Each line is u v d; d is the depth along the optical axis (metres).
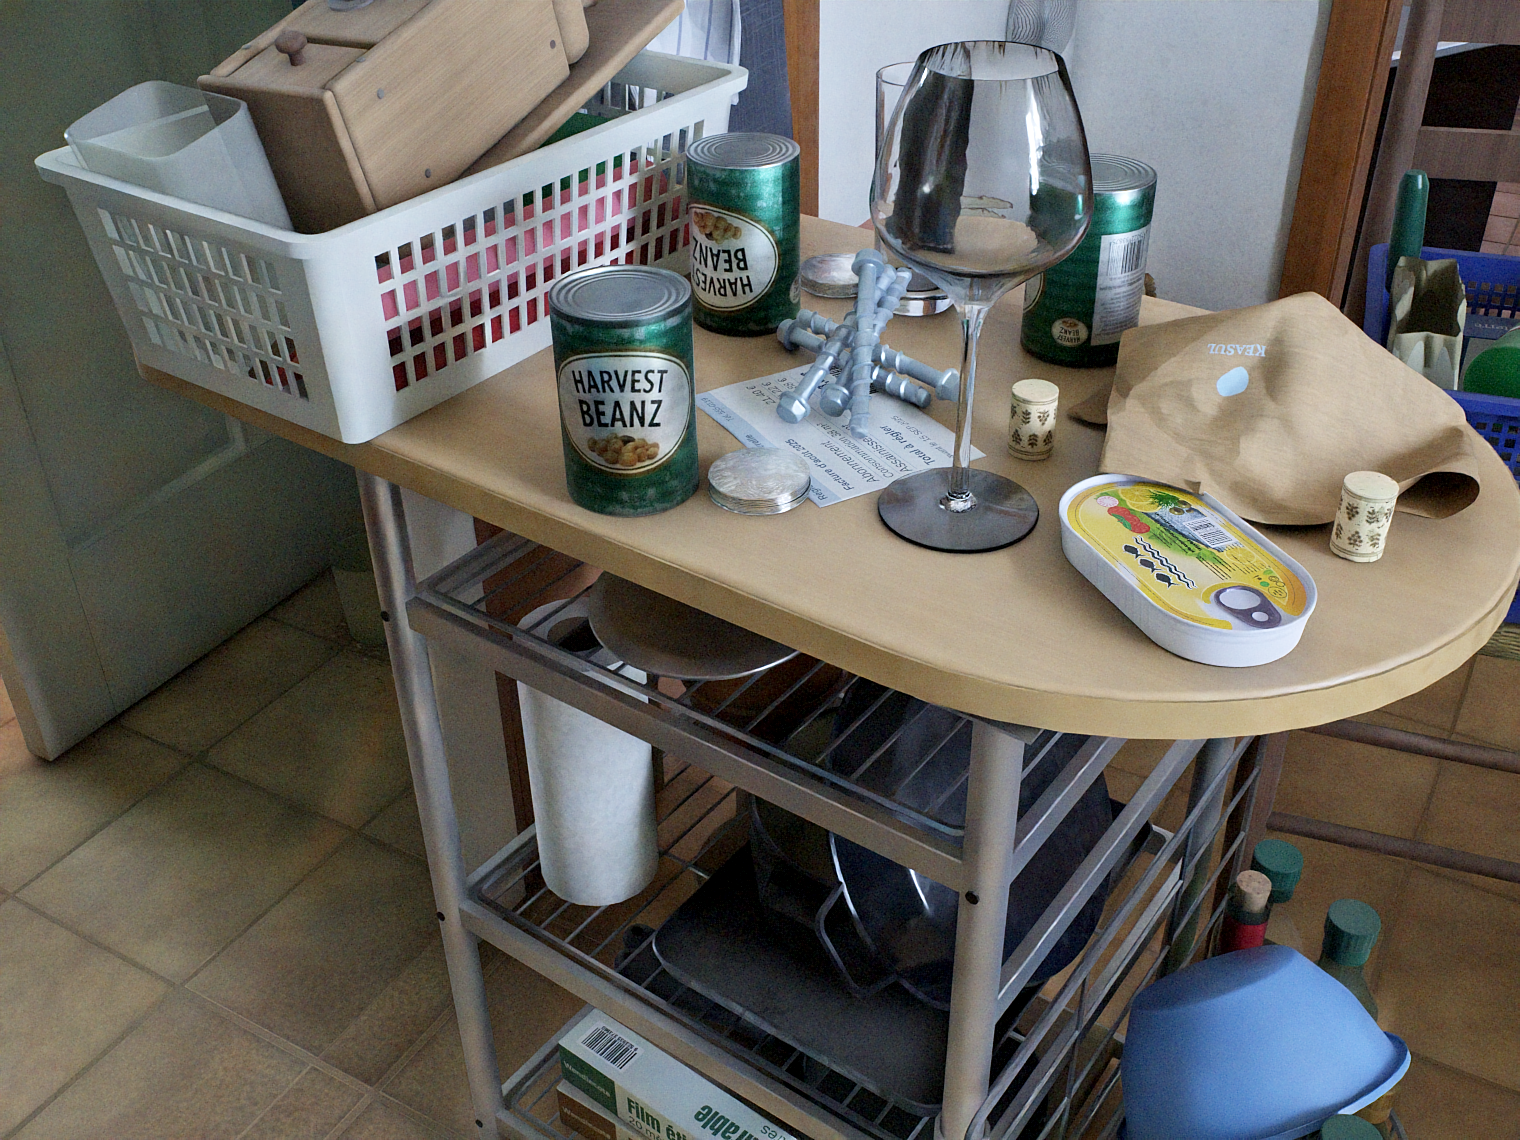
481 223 0.865
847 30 1.675
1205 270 2.397
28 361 1.650
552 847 1.097
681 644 0.890
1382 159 1.412
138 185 0.840
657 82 1.057
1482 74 2.700
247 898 1.625
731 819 1.399
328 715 1.886
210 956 1.557
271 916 1.602
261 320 0.839
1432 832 1.682
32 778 1.794
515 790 1.550
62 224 1.641
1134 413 0.812
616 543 0.770
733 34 1.299
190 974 1.538
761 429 0.863
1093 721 0.665
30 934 1.586
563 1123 1.244
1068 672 0.669
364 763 1.808
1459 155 1.398
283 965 1.545
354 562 2.027
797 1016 1.025
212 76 0.868
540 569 1.496
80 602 1.784
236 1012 1.495
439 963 1.544
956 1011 0.820
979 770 0.724
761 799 1.108
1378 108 2.236
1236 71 2.226
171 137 0.942
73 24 1.591
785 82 1.460
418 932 1.580
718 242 0.938
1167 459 0.775
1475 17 1.345
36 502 1.694
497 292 0.923
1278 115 2.226
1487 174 1.401
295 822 1.724
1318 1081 0.915
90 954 1.561
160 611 1.897
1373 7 2.081
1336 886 1.615
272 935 1.580
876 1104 1.217
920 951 0.947
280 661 1.982
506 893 1.573
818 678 1.187
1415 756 1.789
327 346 0.815
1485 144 1.388
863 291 0.882
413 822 1.721
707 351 0.953
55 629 1.762
